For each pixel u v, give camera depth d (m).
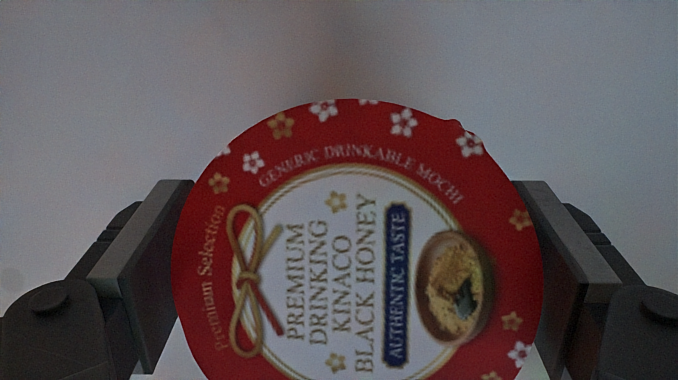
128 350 0.081
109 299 0.079
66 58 0.206
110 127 0.208
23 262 0.223
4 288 0.226
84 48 0.204
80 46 0.204
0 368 0.060
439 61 0.189
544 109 0.187
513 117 0.189
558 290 0.082
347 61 0.193
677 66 0.179
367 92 0.194
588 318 0.075
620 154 0.186
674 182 0.186
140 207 0.096
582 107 0.185
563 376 0.084
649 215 0.188
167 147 0.207
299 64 0.195
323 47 0.193
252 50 0.196
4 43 0.208
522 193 0.099
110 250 0.084
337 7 0.190
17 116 0.212
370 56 0.191
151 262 0.087
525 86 0.187
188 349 0.220
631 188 0.188
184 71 0.201
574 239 0.085
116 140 0.209
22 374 0.060
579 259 0.080
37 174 0.215
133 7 0.199
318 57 0.194
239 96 0.200
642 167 0.186
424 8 0.187
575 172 0.189
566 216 0.092
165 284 0.093
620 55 0.181
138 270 0.081
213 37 0.197
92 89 0.207
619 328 0.065
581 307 0.077
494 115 0.189
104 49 0.203
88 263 0.087
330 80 0.195
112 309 0.077
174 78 0.202
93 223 0.216
